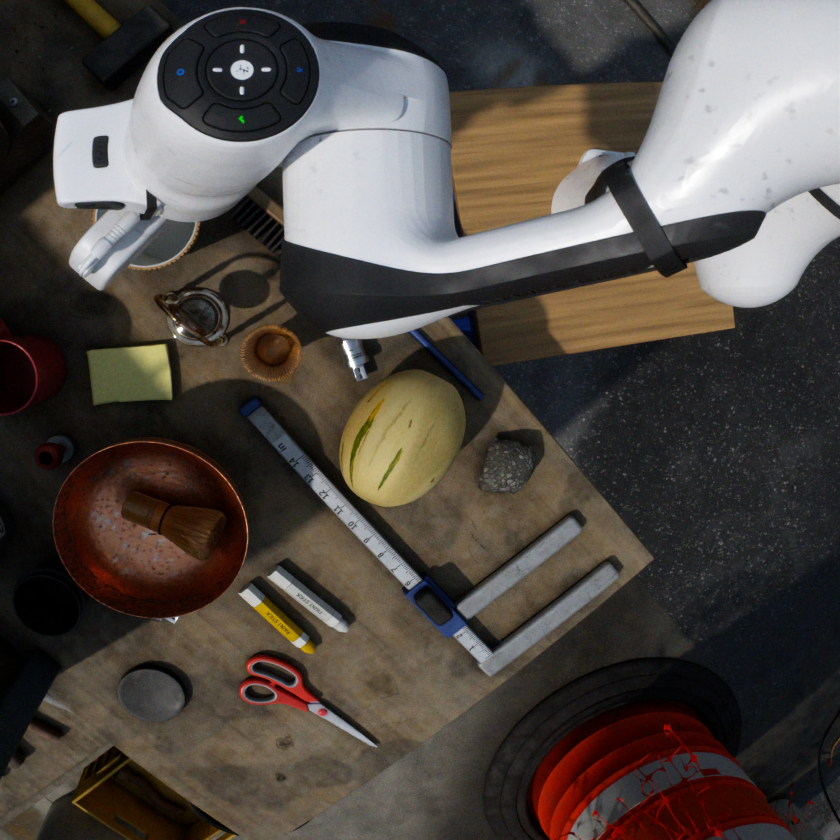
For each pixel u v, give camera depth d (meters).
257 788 0.871
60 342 0.750
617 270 0.333
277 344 0.715
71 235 0.734
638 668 1.911
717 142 0.285
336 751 0.880
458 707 0.899
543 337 0.965
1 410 0.672
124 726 0.828
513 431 0.852
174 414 0.784
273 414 0.802
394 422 0.712
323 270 0.367
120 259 0.465
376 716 0.881
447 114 0.386
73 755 1.258
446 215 0.386
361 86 0.334
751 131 0.276
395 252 0.362
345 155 0.358
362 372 0.795
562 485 0.874
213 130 0.297
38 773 1.251
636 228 0.313
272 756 0.867
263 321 0.785
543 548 0.864
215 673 0.837
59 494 0.676
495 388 0.841
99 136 0.401
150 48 0.691
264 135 0.303
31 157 0.690
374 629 0.862
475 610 0.861
